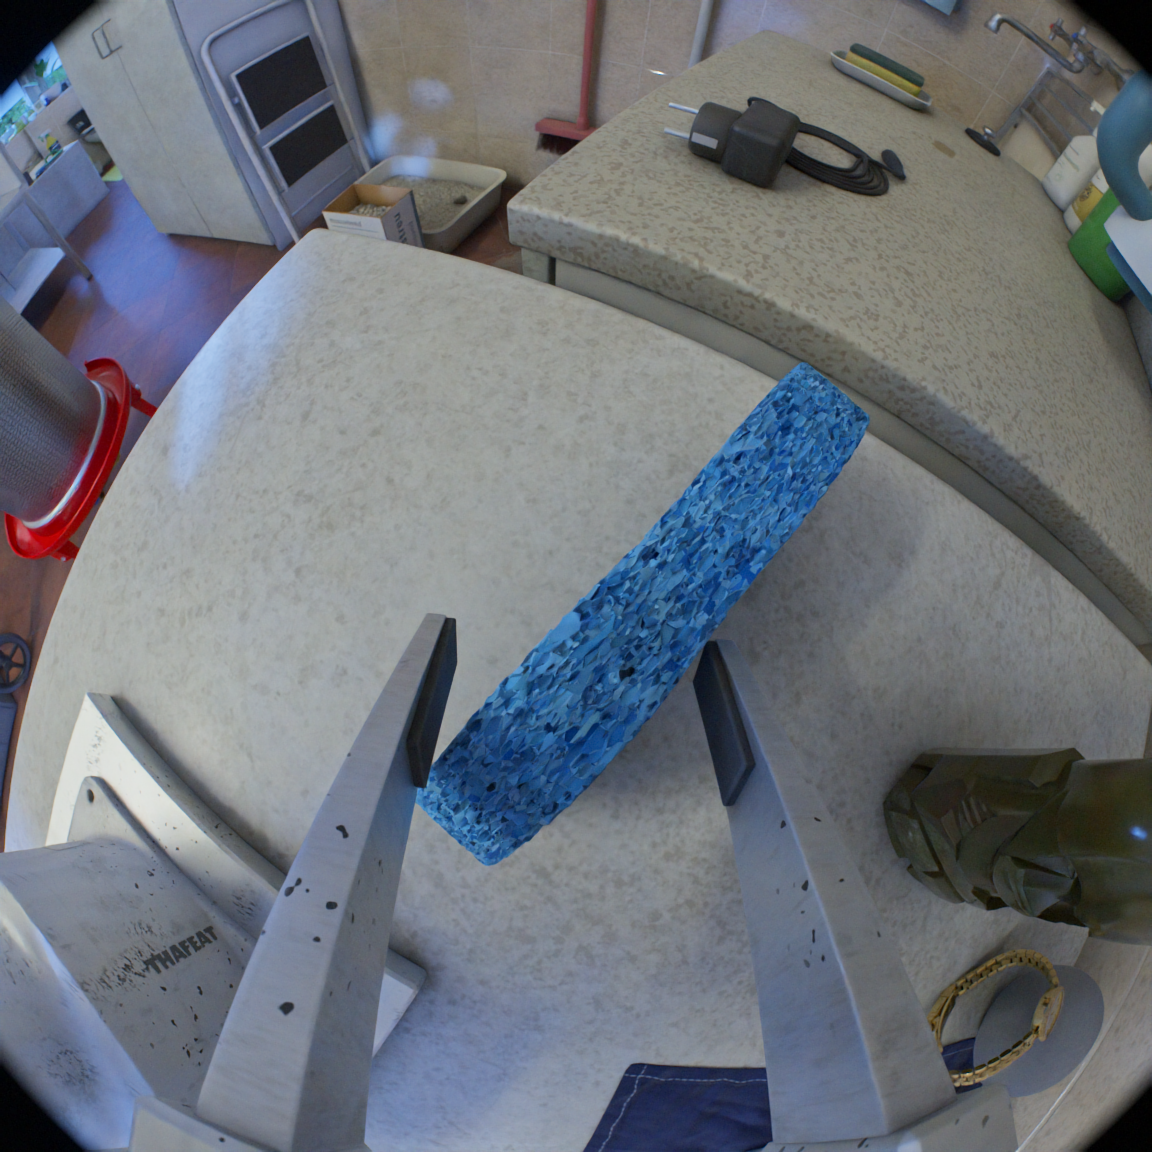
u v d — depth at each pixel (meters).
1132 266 0.123
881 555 0.178
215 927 0.111
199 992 0.083
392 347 0.190
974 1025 0.126
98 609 0.155
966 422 0.186
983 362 0.193
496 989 0.134
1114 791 0.064
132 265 1.278
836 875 0.052
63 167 1.025
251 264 1.248
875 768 0.158
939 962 0.137
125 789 0.125
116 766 0.127
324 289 0.198
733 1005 0.135
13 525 0.656
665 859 0.149
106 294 1.238
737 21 0.585
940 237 0.221
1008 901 0.093
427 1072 0.121
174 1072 0.052
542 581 0.169
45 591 0.945
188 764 0.145
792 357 0.220
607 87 0.889
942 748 0.155
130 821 0.120
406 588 0.166
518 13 0.703
